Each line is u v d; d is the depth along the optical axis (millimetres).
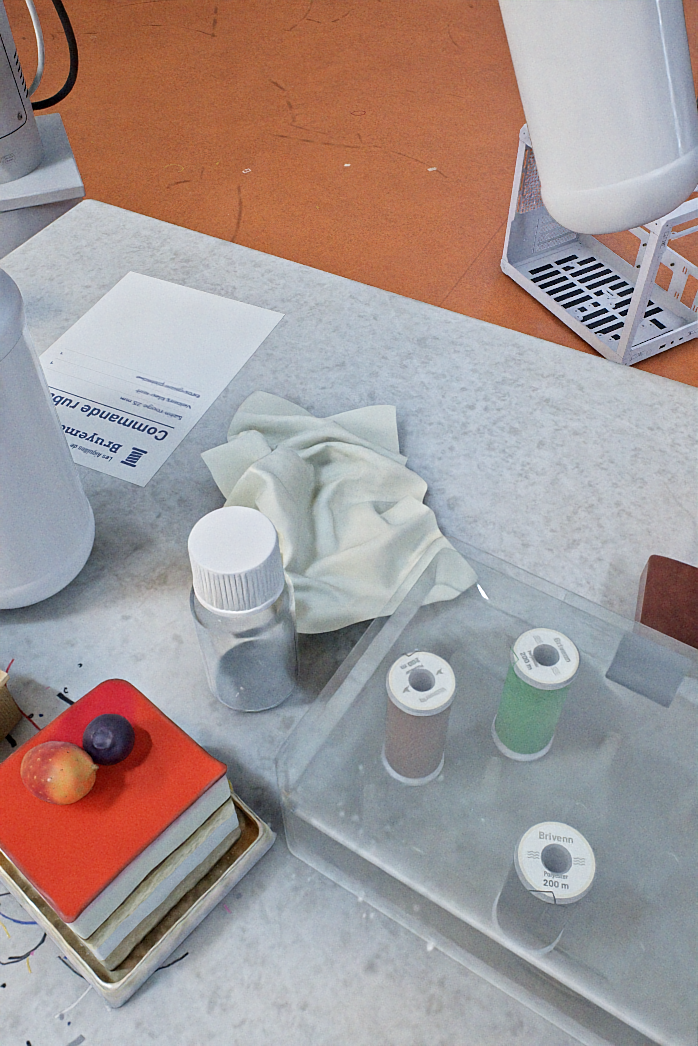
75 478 359
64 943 282
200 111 2170
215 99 2211
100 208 585
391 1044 272
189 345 492
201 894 299
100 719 267
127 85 2264
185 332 499
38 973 285
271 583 297
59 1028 275
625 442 442
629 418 453
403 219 1854
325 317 508
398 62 2342
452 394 465
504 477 427
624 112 346
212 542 291
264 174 1975
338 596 375
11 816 261
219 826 291
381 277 1722
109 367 480
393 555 385
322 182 1951
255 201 1902
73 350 489
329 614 364
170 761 273
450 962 287
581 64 340
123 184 1951
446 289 1695
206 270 539
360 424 440
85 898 246
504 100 2199
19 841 256
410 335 497
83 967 276
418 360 483
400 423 451
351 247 1788
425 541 393
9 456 311
